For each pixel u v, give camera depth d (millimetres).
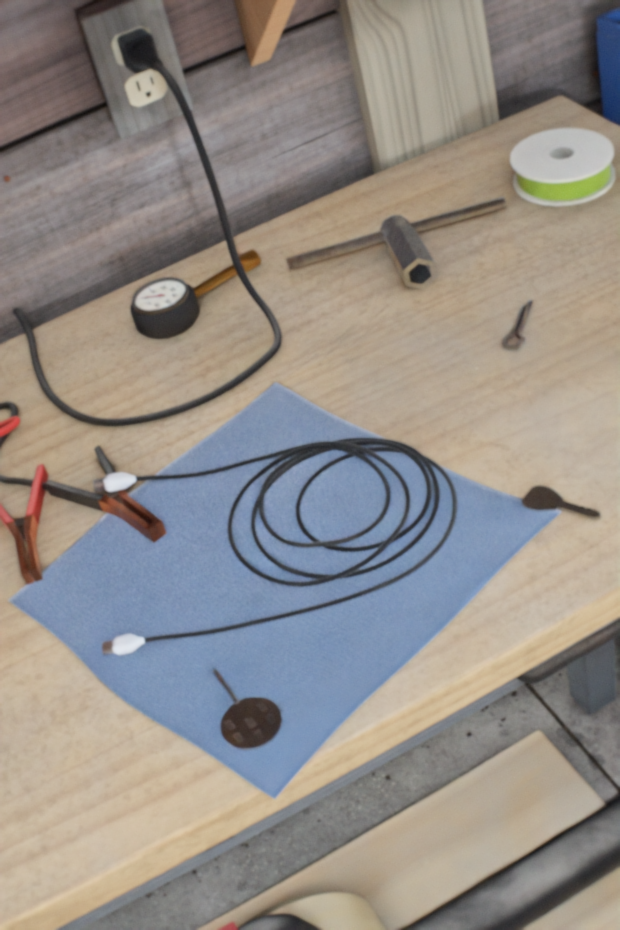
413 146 1210
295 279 1085
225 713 749
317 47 1127
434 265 1025
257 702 750
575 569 781
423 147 1216
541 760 1616
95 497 903
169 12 1040
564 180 1071
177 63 1021
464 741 1760
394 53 1141
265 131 1152
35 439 993
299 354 1004
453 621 771
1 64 997
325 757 719
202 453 935
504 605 772
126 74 1005
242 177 1168
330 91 1160
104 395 1017
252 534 858
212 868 1687
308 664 768
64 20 1001
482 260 1050
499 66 1230
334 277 1075
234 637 797
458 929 1374
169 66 1019
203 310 1078
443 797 1606
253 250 1096
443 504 846
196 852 713
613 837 1425
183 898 1660
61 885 685
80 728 767
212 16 1060
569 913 1447
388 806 1707
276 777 710
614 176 1103
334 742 722
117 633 819
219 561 850
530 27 1220
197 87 1095
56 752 756
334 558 830
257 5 1012
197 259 1142
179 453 943
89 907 697
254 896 1642
